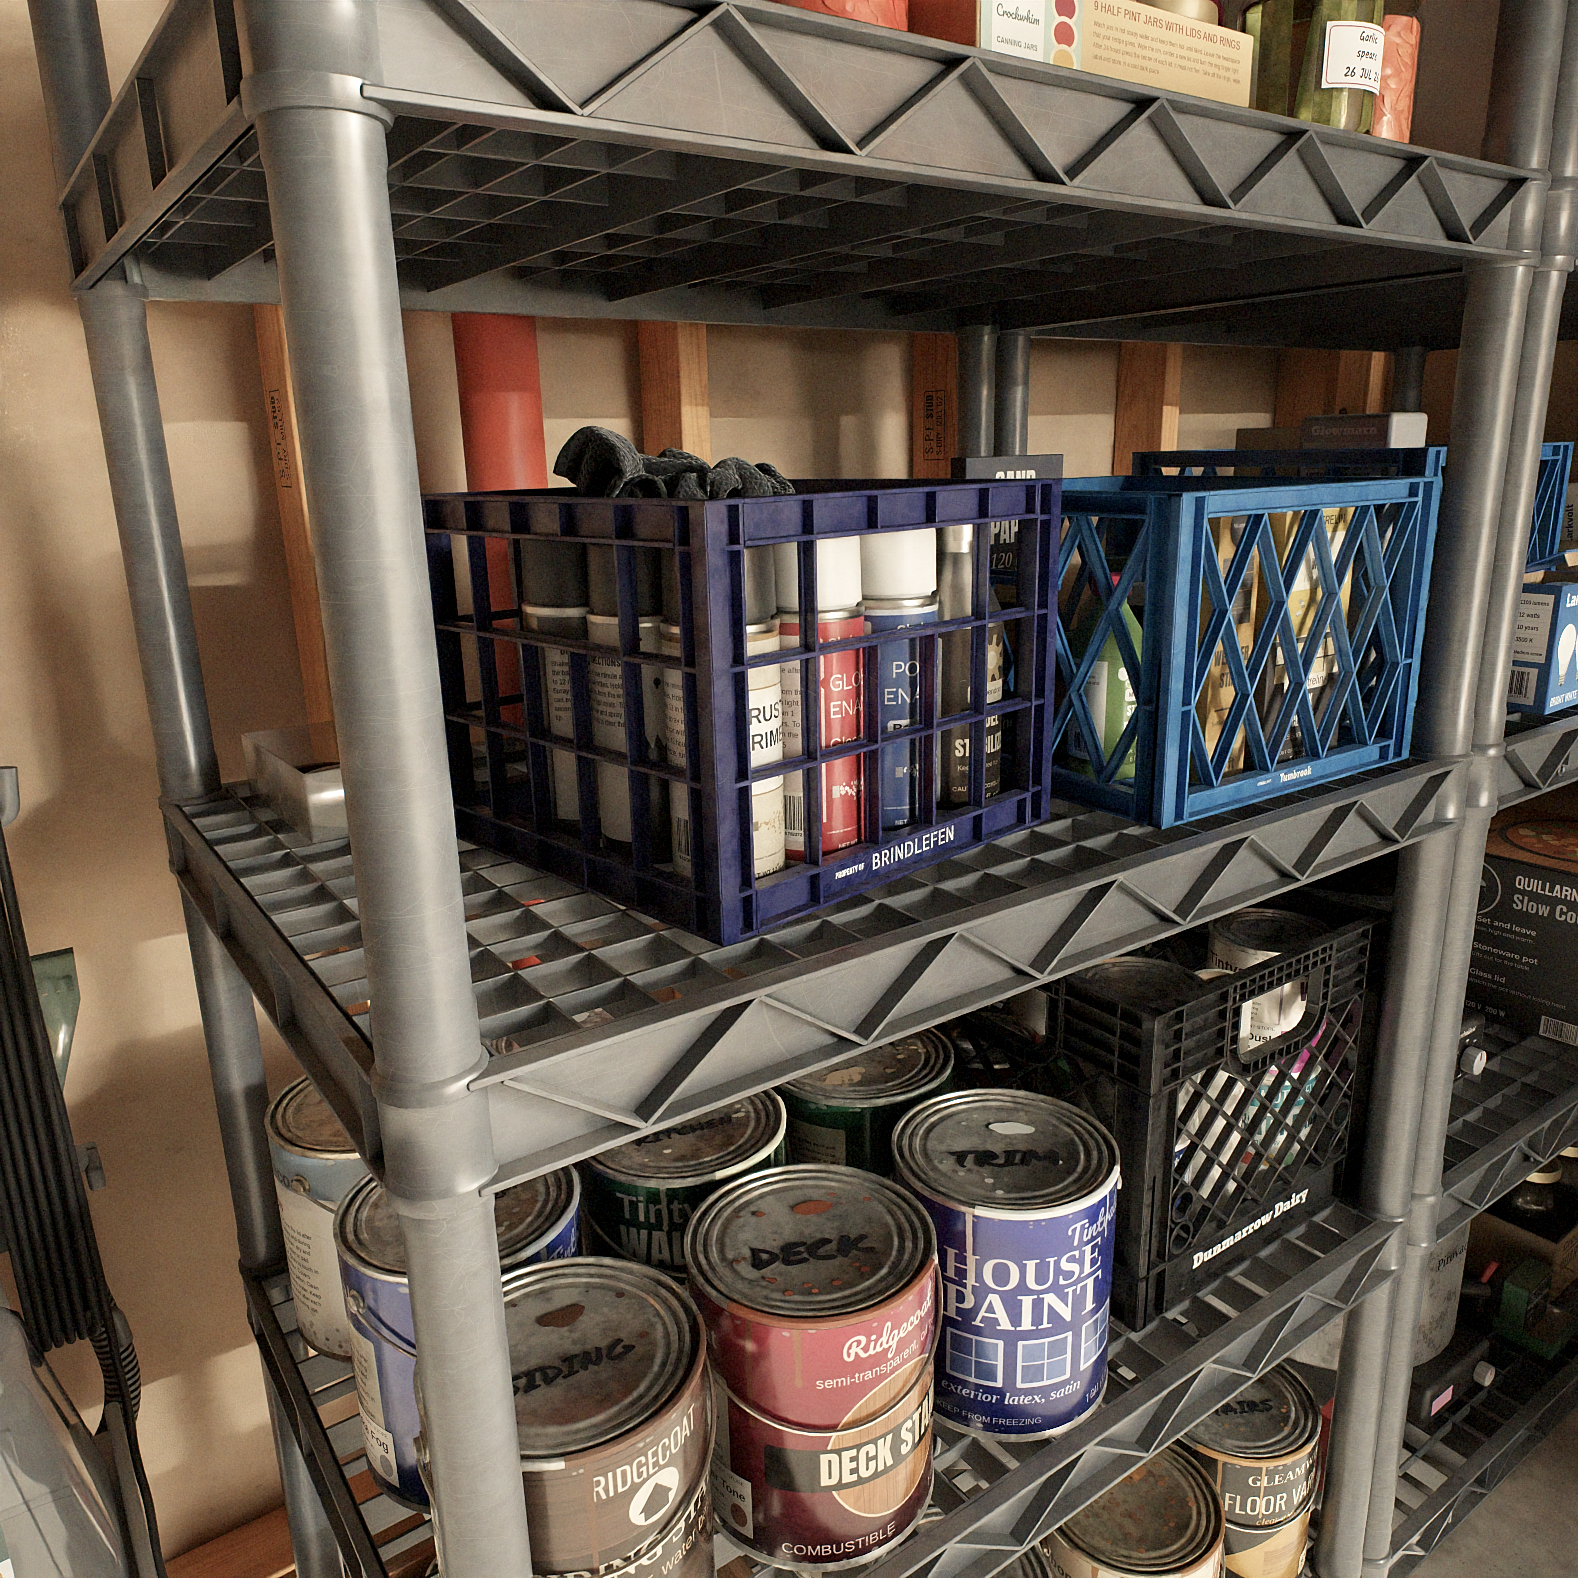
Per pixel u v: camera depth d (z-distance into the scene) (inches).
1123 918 30.69
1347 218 29.66
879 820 28.45
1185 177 26.42
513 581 33.99
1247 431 49.91
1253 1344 39.58
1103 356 70.10
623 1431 25.39
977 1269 32.85
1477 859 41.03
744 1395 29.46
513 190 27.71
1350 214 29.50
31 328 40.50
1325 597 35.05
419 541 18.33
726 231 33.81
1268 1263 41.23
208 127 19.44
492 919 27.64
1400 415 44.77
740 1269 30.41
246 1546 52.82
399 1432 31.77
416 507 18.21
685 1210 34.23
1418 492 36.13
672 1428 26.05
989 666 31.46
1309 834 35.03
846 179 29.00
